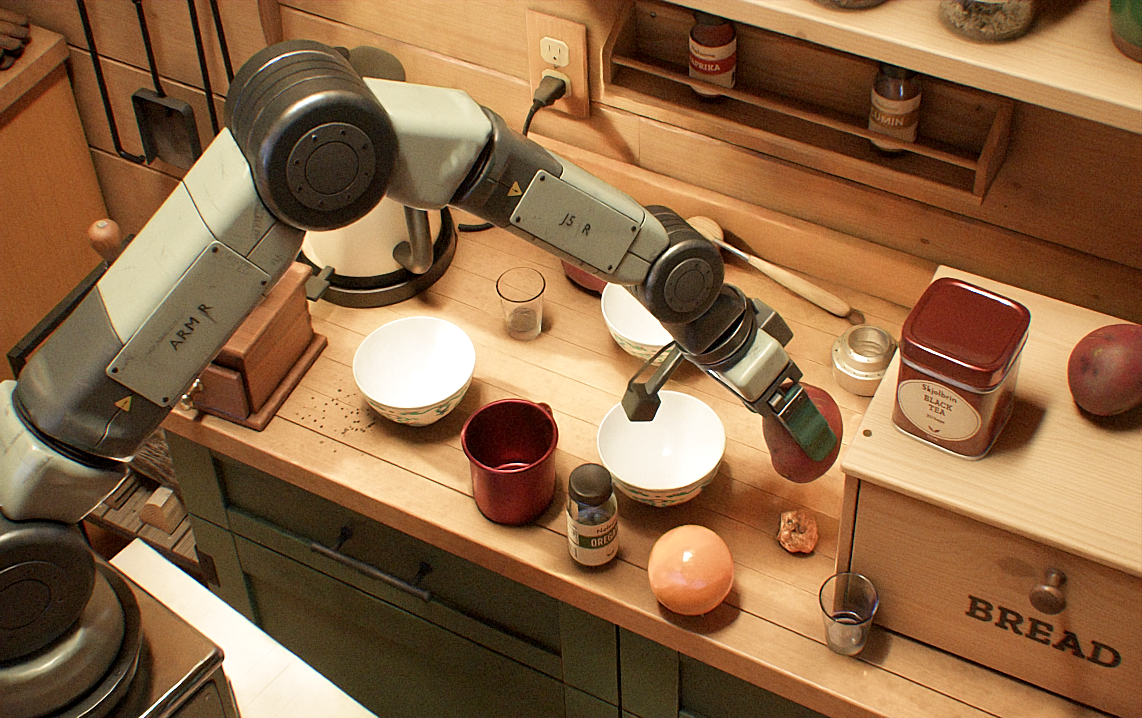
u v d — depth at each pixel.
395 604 1.763
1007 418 1.396
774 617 1.505
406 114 1.147
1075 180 1.596
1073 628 1.372
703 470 1.597
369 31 1.949
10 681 1.206
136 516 2.403
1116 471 1.357
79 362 1.140
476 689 1.807
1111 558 1.299
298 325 1.713
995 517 1.331
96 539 2.629
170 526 2.366
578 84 1.820
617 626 1.590
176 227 1.139
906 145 1.581
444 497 1.614
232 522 1.828
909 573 1.425
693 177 1.834
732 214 1.809
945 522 1.365
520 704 1.780
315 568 1.801
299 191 1.118
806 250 1.789
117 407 1.154
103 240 1.536
